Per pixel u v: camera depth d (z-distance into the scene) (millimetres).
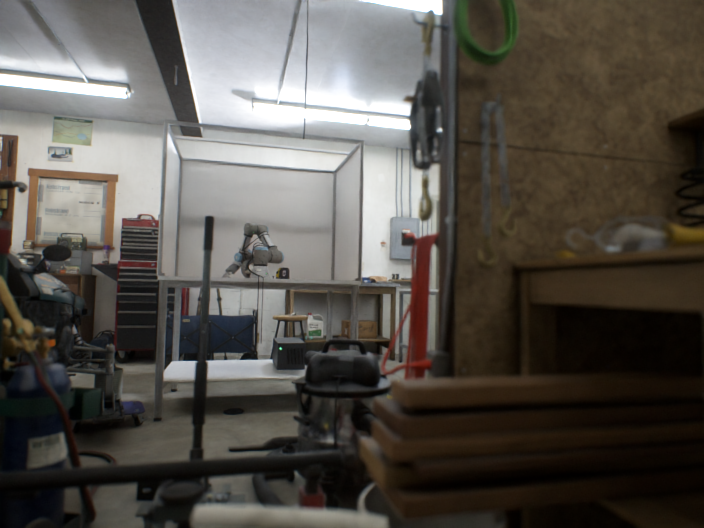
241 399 3361
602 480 942
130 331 4770
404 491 869
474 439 905
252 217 3834
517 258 1261
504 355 1236
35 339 2071
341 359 1851
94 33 3497
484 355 1222
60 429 1423
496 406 972
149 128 5415
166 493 1137
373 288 5361
